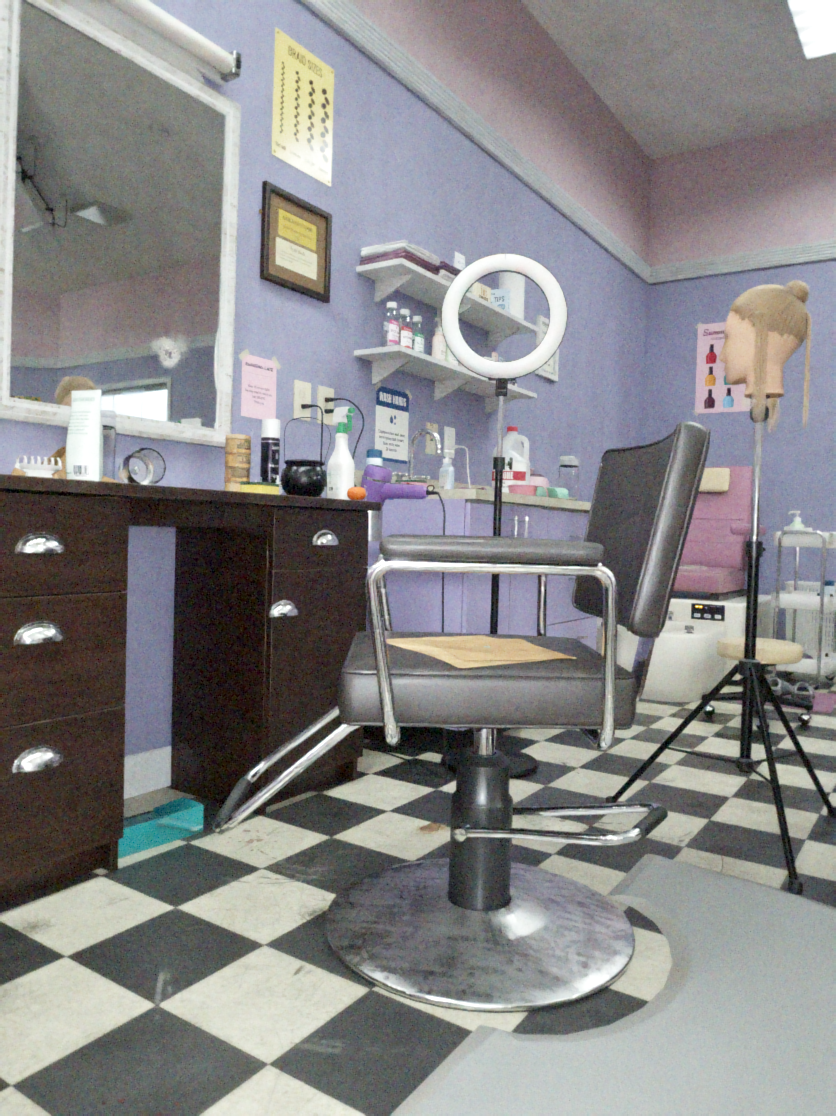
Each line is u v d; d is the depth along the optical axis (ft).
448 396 11.497
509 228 12.795
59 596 5.199
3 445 6.219
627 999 4.297
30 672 5.053
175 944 4.727
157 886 5.482
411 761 8.622
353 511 7.668
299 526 7.054
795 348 6.521
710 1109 3.412
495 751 5.087
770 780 6.111
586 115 15.122
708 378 17.517
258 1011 4.095
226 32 7.868
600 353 16.109
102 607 5.465
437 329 10.454
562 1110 3.390
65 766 5.278
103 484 5.302
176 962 4.531
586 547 3.960
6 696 4.929
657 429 18.146
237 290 8.138
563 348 14.648
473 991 4.225
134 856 5.964
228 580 7.091
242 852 6.108
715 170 17.403
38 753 5.067
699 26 13.316
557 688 4.247
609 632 4.048
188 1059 3.701
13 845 4.999
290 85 8.620
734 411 17.227
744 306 6.520
